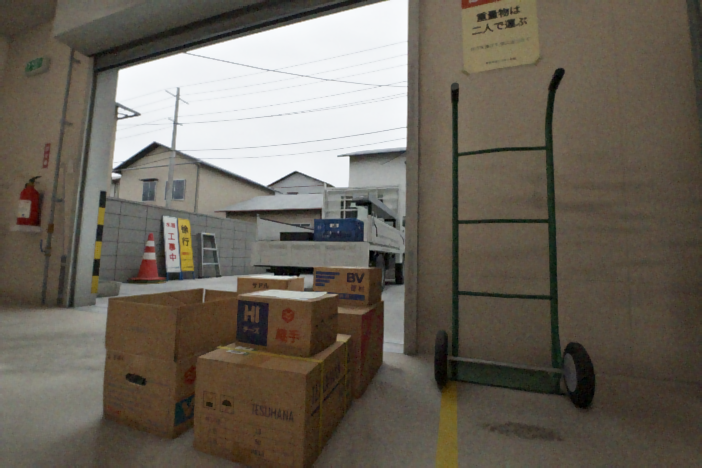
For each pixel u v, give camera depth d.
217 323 0.895
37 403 0.893
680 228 1.244
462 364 1.349
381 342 1.337
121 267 4.360
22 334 1.601
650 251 1.271
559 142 1.419
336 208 5.593
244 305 0.834
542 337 1.372
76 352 1.359
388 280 6.486
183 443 0.737
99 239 2.598
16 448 0.684
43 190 2.712
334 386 0.813
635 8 1.363
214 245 5.937
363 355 1.051
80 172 2.463
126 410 0.804
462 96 1.583
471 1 1.610
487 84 1.548
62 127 2.594
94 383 1.049
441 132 1.602
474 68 1.574
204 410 0.713
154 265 4.506
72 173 2.591
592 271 1.332
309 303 0.766
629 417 0.911
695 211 1.232
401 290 4.512
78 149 2.495
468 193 1.531
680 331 1.214
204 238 5.851
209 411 0.709
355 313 1.054
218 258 5.926
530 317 1.395
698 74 1.027
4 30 3.080
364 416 0.896
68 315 2.113
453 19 1.634
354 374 1.021
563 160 1.407
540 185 1.430
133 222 4.530
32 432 0.748
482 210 1.503
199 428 0.715
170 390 0.762
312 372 0.678
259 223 3.744
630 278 1.285
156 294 1.008
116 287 3.116
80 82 2.677
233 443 0.683
